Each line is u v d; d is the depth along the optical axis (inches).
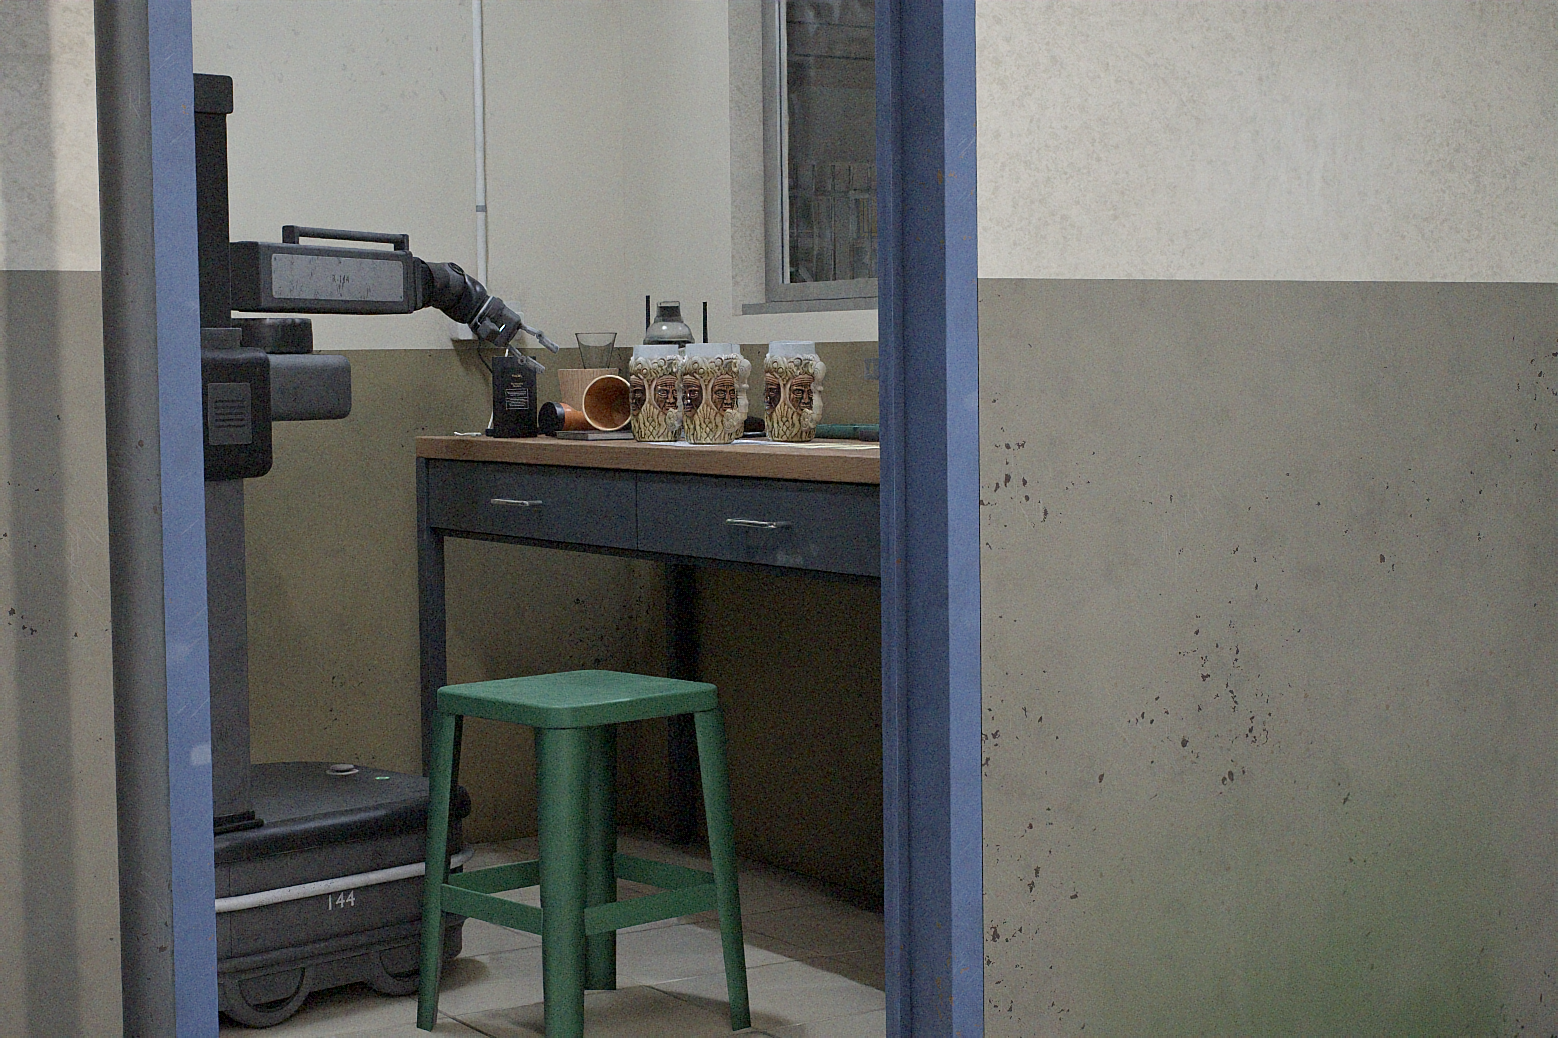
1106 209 103.83
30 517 80.78
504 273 181.78
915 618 102.35
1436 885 115.92
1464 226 115.06
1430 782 115.42
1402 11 112.38
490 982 141.38
